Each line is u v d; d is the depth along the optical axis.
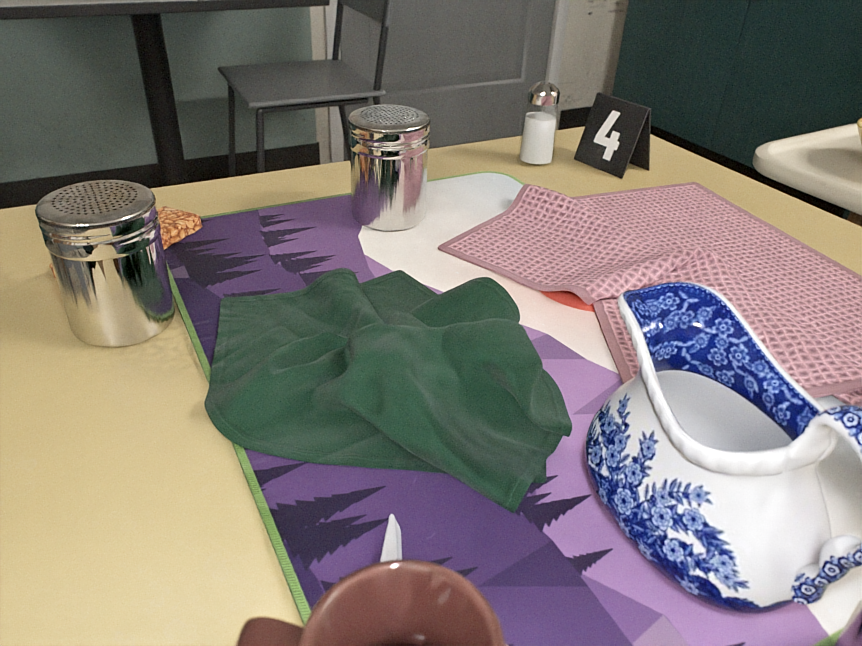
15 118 2.210
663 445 0.303
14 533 0.345
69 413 0.418
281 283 0.544
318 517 0.354
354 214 0.632
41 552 0.336
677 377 0.355
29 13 1.439
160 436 0.404
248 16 2.367
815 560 0.283
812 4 2.258
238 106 2.500
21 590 0.319
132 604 0.315
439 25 2.708
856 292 0.564
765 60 2.445
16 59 2.135
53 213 0.426
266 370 0.402
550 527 0.353
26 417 0.414
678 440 0.284
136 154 2.425
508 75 2.965
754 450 0.346
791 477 0.275
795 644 0.305
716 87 2.647
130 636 0.302
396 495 0.367
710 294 0.334
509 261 0.581
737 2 2.493
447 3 2.678
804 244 0.634
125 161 2.420
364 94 2.019
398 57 2.697
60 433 0.404
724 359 0.332
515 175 0.758
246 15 2.363
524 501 0.367
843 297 0.557
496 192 0.708
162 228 0.583
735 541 0.281
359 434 0.401
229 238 0.604
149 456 0.391
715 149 2.713
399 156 0.584
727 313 0.328
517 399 0.405
